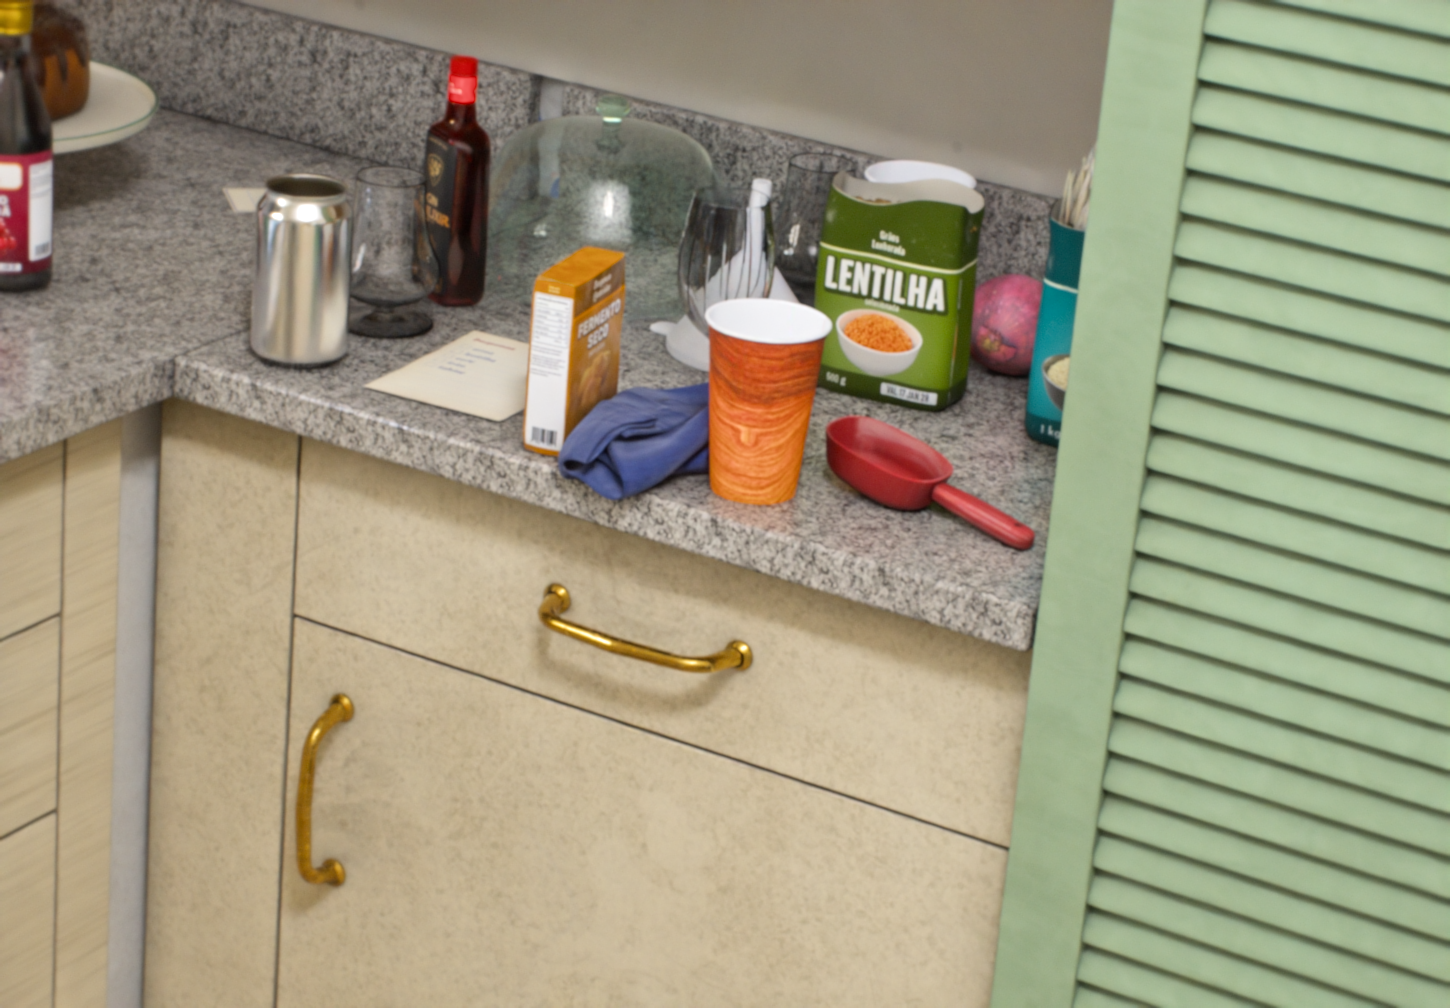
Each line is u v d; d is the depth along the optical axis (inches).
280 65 119.50
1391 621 84.34
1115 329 85.69
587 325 95.09
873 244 100.21
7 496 98.26
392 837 103.16
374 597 101.10
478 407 98.40
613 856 99.41
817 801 95.55
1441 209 81.05
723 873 97.71
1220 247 83.99
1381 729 85.32
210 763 105.84
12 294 103.89
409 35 117.20
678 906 98.77
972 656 91.97
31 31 102.03
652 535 93.90
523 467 95.36
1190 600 86.79
